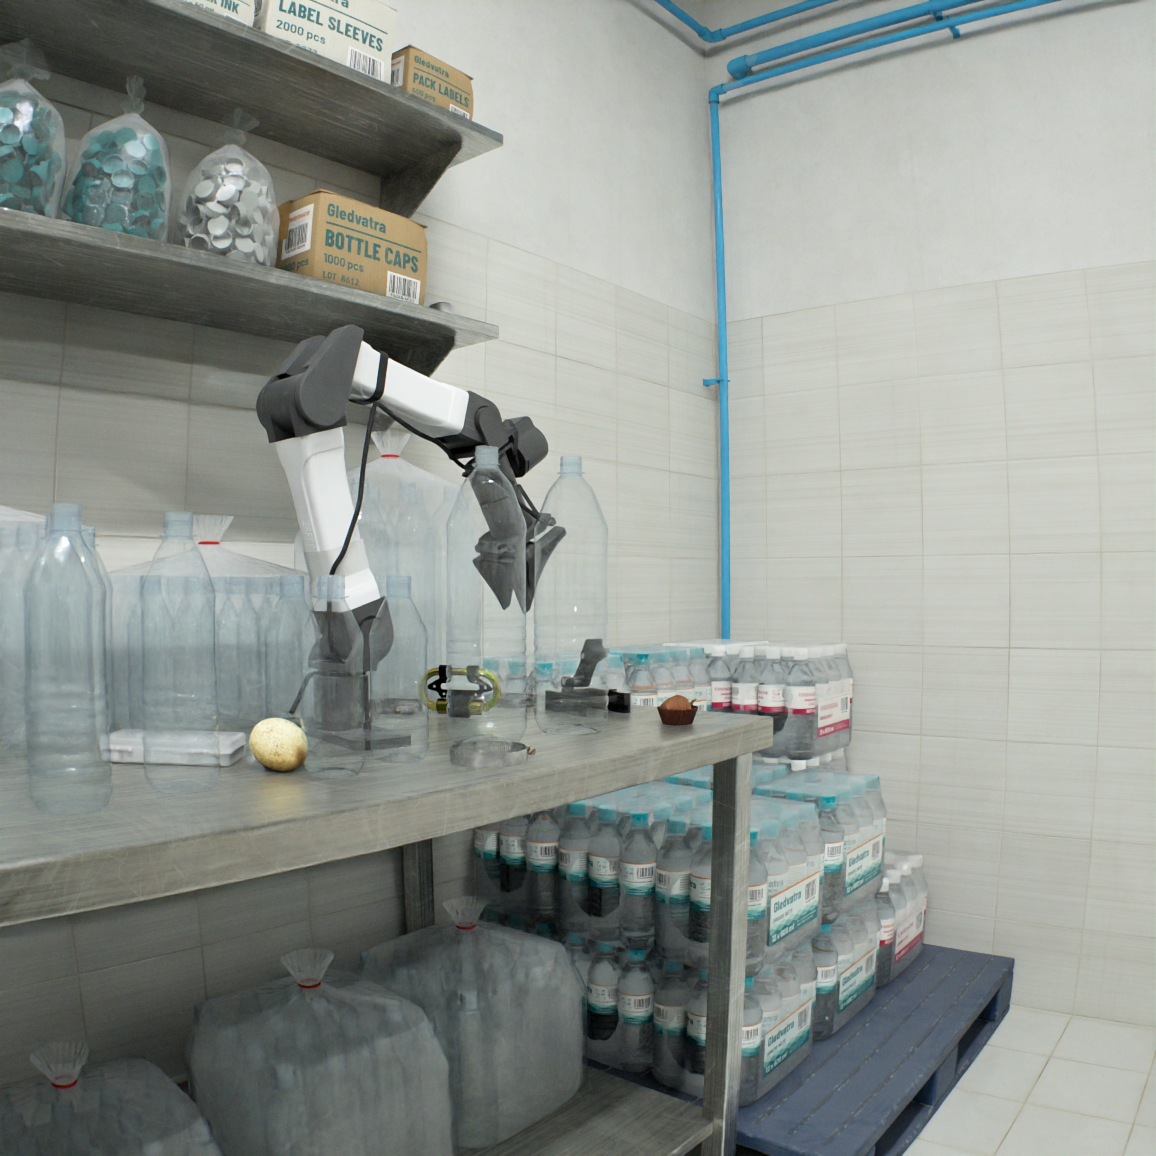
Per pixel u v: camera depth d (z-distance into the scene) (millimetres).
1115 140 1779
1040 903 1880
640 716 1220
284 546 1454
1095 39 1788
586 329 2042
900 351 2128
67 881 516
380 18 1315
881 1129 1264
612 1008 1513
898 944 1811
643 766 982
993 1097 1512
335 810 685
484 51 1796
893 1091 1358
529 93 1904
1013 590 1954
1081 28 1807
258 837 629
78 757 829
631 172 2185
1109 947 1772
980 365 2003
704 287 2425
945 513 2059
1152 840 1732
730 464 2427
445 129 1414
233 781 769
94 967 1166
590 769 914
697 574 2367
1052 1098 1477
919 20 2063
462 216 1756
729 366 2430
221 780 770
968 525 2024
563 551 1975
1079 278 1849
